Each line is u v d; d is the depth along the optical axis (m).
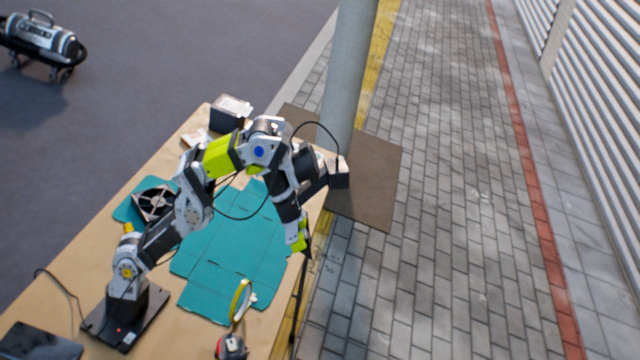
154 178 1.603
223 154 1.014
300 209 1.100
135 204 1.462
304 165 1.040
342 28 3.071
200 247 1.423
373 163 3.612
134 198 1.468
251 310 1.302
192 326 1.221
